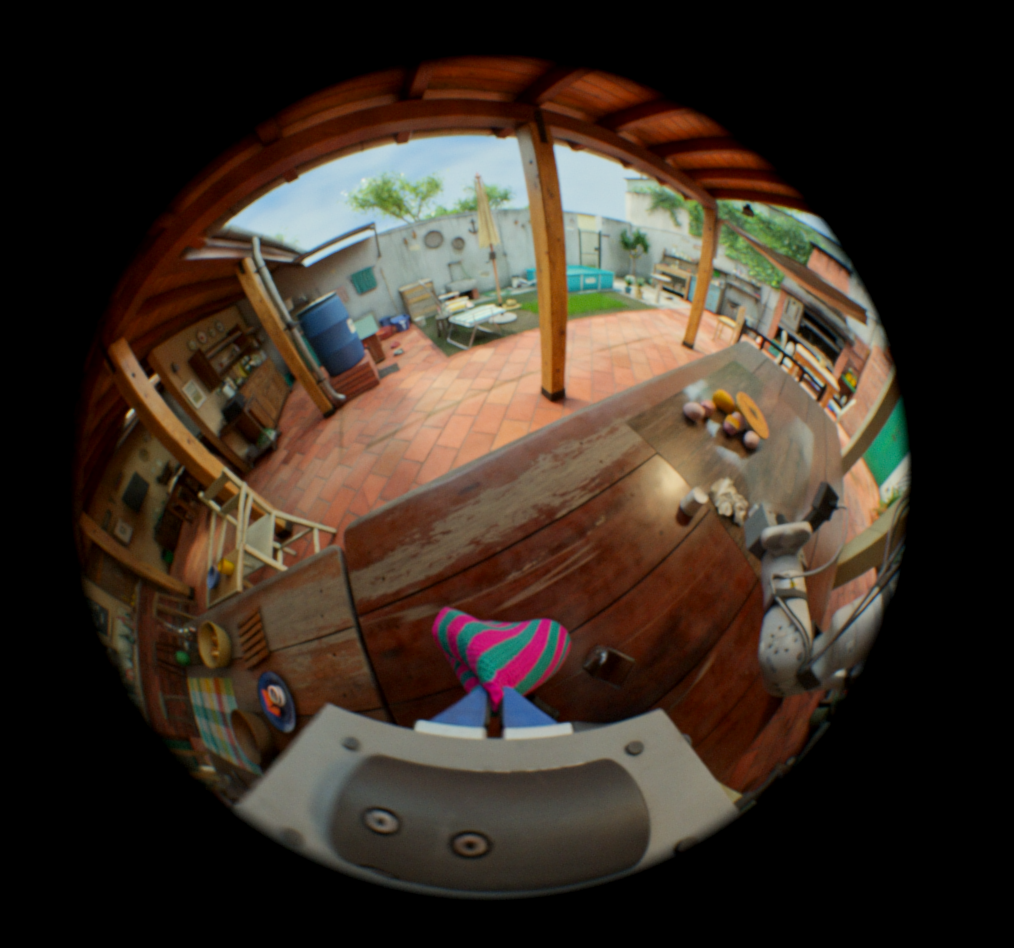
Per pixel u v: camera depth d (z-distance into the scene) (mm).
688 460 530
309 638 423
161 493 1766
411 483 1655
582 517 506
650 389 718
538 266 1096
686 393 683
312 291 2893
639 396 702
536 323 2951
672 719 207
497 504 560
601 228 3805
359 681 362
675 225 2601
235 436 2066
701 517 438
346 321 1980
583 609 397
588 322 2882
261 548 863
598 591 410
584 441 626
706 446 542
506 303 3780
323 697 328
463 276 4106
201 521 1996
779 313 1496
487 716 77
